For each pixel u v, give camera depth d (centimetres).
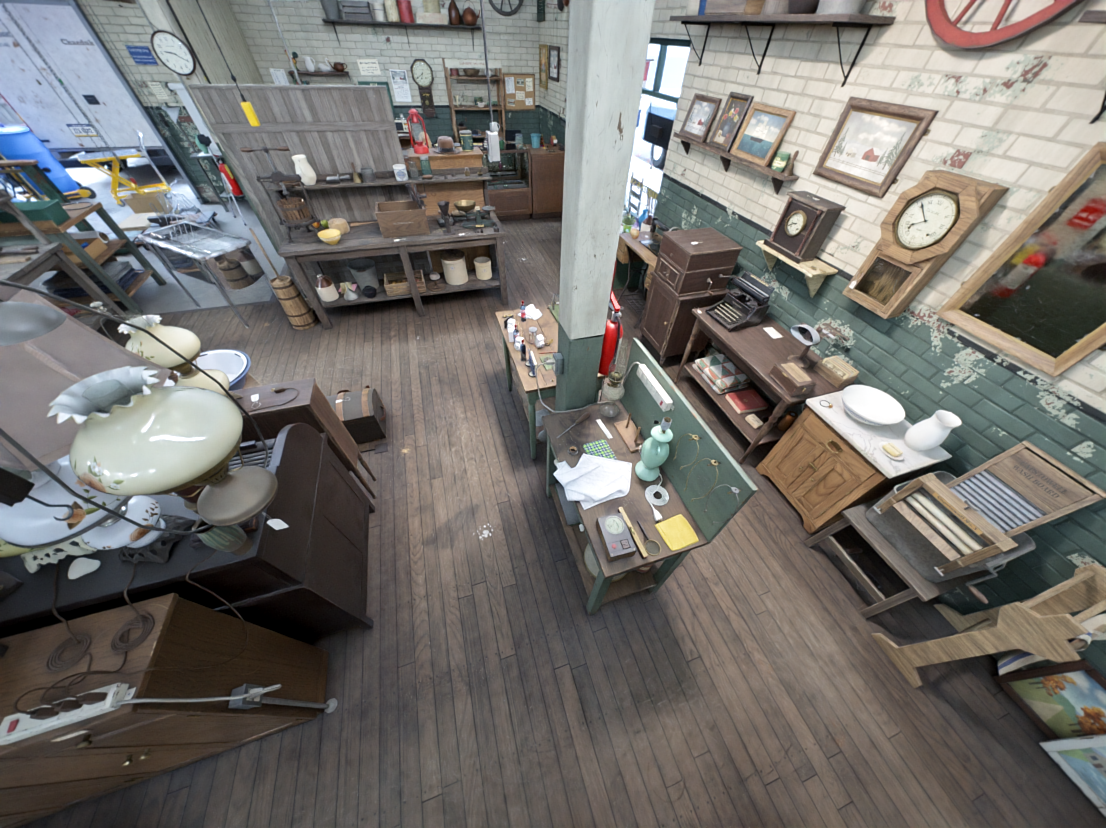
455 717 166.5
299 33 506.0
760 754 161.3
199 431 60.2
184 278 430.4
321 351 345.2
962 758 162.7
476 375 329.0
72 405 54.3
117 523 96.8
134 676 91.1
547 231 567.1
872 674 183.2
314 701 160.9
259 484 78.0
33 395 64.8
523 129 665.8
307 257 319.2
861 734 167.2
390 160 337.8
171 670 99.9
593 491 159.3
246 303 397.7
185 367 147.2
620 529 142.5
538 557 218.0
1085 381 142.8
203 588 109.1
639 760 158.7
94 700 83.3
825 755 161.8
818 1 189.4
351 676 175.6
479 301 417.1
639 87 102.1
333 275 394.4
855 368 225.4
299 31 505.0
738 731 166.4
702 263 269.6
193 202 601.8
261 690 114.5
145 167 725.0
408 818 144.9
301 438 156.2
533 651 185.1
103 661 93.0
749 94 253.5
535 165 544.1
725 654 187.0
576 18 95.9
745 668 183.1
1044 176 141.6
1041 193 143.3
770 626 196.6
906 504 173.5
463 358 345.1
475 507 239.1
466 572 210.6
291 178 296.0
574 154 115.4
